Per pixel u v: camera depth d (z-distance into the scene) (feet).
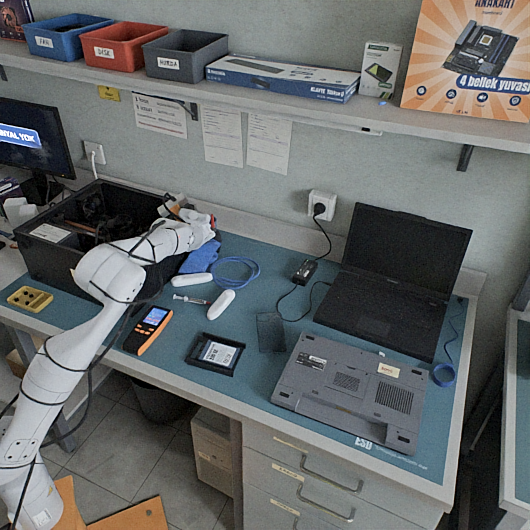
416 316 4.342
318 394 3.629
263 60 4.104
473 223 4.369
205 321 4.381
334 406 3.584
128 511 5.698
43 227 4.616
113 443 6.430
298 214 5.160
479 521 4.526
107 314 2.684
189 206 4.848
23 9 4.643
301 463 3.660
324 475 3.762
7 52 4.555
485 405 5.224
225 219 5.569
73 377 2.824
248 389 3.779
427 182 4.333
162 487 5.961
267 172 5.024
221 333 4.262
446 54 3.227
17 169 6.748
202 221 4.213
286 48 4.200
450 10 3.081
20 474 3.189
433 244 4.378
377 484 3.507
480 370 5.306
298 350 3.979
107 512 5.730
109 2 4.710
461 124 3.272
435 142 4.103
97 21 4.770
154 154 5.573
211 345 4.083
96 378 6.488
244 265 5.057
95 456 6.285
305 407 3.606
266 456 4.002
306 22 4.007
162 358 4.027
